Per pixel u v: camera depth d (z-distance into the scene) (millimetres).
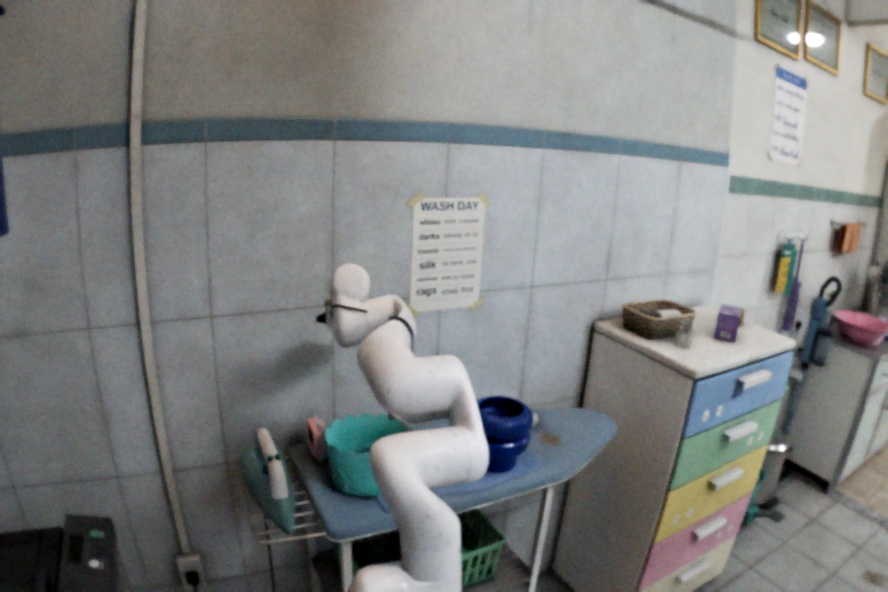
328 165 1313
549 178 1612
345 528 1146
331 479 1314
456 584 747
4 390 1070
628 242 1827
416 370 835
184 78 1109
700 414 1526
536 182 1595
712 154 1918
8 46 899
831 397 2562
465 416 835
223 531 1442
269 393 1402
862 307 3021
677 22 1690
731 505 1832
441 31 1348
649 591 1736
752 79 1949
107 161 1073
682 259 1982
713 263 2081
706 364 1506
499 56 1440
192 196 1187
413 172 1418
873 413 2514
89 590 763
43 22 919
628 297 1898
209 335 1291
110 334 1175
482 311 1632
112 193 1098
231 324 1310
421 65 1352
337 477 1265
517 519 1962
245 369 1356
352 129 1314
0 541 807
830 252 2607
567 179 1642
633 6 1591
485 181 1519
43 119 981
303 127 1260
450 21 1350
